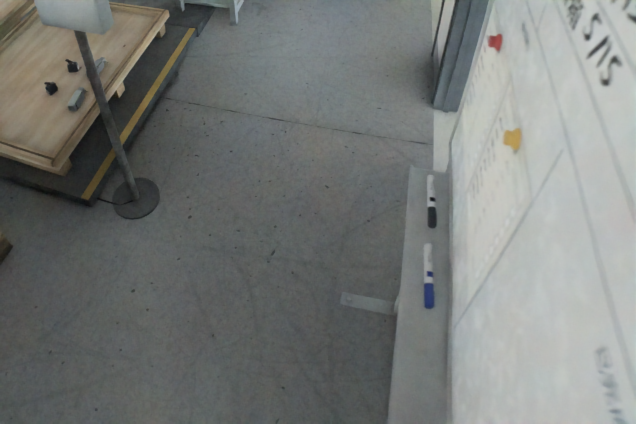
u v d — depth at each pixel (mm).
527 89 587
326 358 1464
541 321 407
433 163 2126
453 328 715
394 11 3162
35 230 1926
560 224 414
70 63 2492
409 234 898
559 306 379
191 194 2074
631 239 294
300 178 2118
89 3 1404
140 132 2397
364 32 2992
